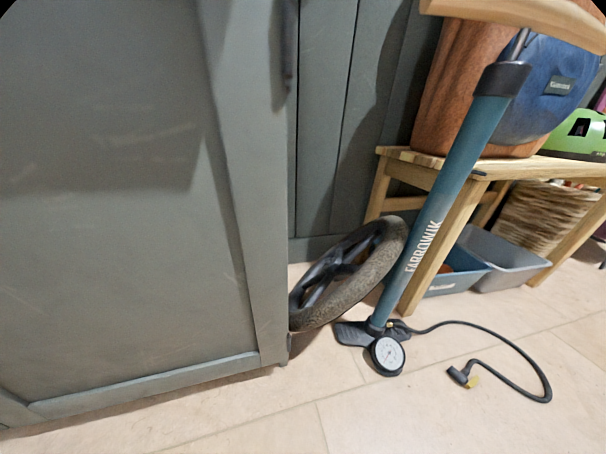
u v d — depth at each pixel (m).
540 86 0.325
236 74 0.139
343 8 0.412
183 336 0.290
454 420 0.390
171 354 0.306
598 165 0.426
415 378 0.450
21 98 0.124
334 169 0.604
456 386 0.440
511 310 0.629
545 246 0.745
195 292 0.249
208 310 0.273
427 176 0.454
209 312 0.276
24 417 0.290
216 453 0.340
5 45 0.109
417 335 0.541
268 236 0.222
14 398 0.268
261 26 0.129
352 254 0.496
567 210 0.670
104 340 0.256
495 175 0.338
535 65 0.310
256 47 0.134
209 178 0.179
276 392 0.417
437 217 0.312
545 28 0.197
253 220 0.206
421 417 0.392
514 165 0.368
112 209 0.173
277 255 0.240
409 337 0.521
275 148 0.172
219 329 0.302
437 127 0.414
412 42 0.475
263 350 0.356
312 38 0.426
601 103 0.671
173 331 0.279
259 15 0.126
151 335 0.272
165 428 0.364
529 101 0.337
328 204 0.669
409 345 0.516
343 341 0.498
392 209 0.688
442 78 0.388
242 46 0.132
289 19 0.127
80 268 0.195
